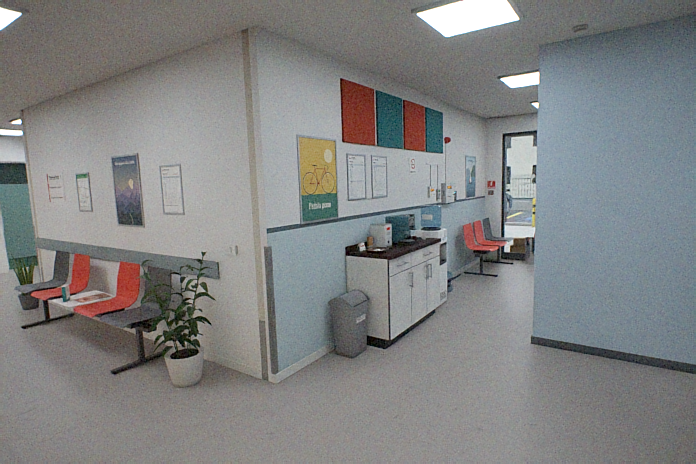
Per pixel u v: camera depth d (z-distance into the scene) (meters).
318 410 2.759
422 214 4.917
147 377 3.317
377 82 4.247
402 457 2.262
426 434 2.461
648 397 2.789
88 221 4.676
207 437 2.497
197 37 3.026
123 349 3.914
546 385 2.995
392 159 4.591
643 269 3.208
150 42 3.097
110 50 3.245
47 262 5.541
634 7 2.716
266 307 3.109
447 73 4.271
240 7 2.540
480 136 7.334
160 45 3.169
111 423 2.676
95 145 4.367
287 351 3.254
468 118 6.737
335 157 3.675
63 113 4.722
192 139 3.388
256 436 2.492
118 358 3.708
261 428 2.573
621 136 3.189
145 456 2.335
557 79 3.394
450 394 2.913
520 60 3.874
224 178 3.213
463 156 6.606
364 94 4.001
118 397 3.009
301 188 3.305
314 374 3.284
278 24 2.829
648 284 3.201
